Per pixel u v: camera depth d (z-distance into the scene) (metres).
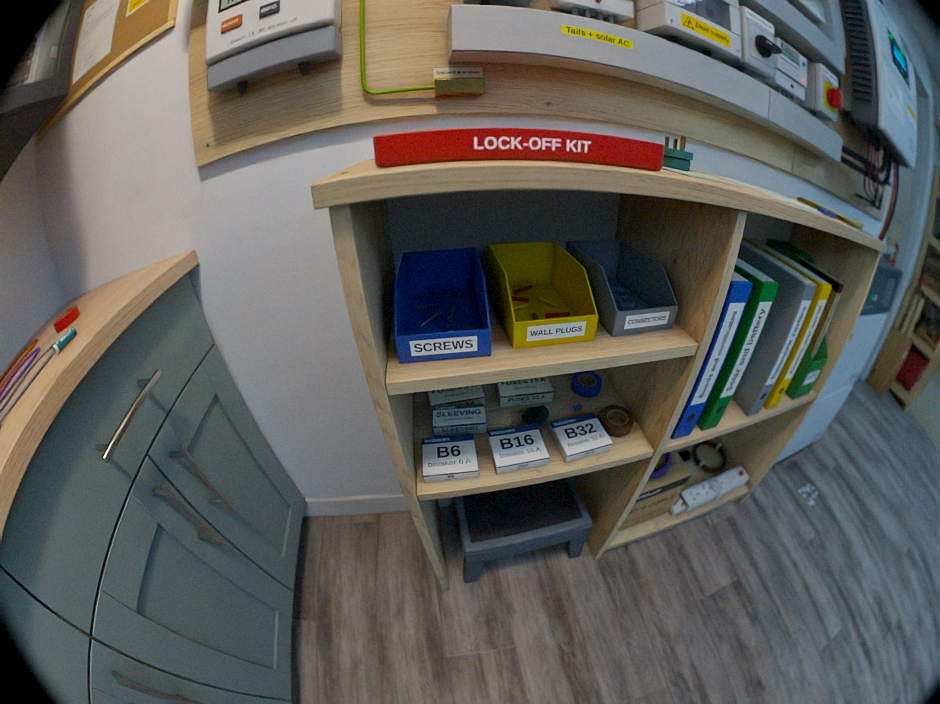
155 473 0.325
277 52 0.270
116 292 0.329
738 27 0.278
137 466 0.289
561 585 0.784
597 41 0.323
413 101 0.399
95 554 0.158
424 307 0.482
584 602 0.738
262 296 0.536
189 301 0.463
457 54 0.328
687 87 0.370
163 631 0.211
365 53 0.339
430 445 0.540
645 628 0.653
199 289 0.492
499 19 0.295
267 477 0.697
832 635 0.420
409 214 0.515
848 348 0.663
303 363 0.633
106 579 0.158
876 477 0.820
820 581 0.594
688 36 0.310
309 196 0.461
